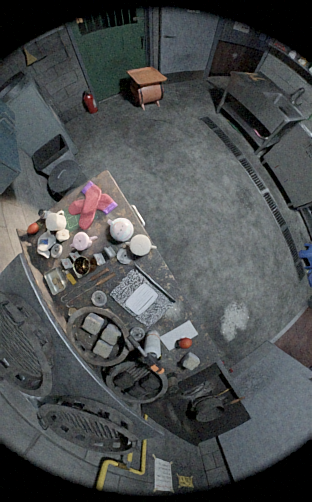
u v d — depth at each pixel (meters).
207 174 1.615
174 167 1.618
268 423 0.523
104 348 0.588
